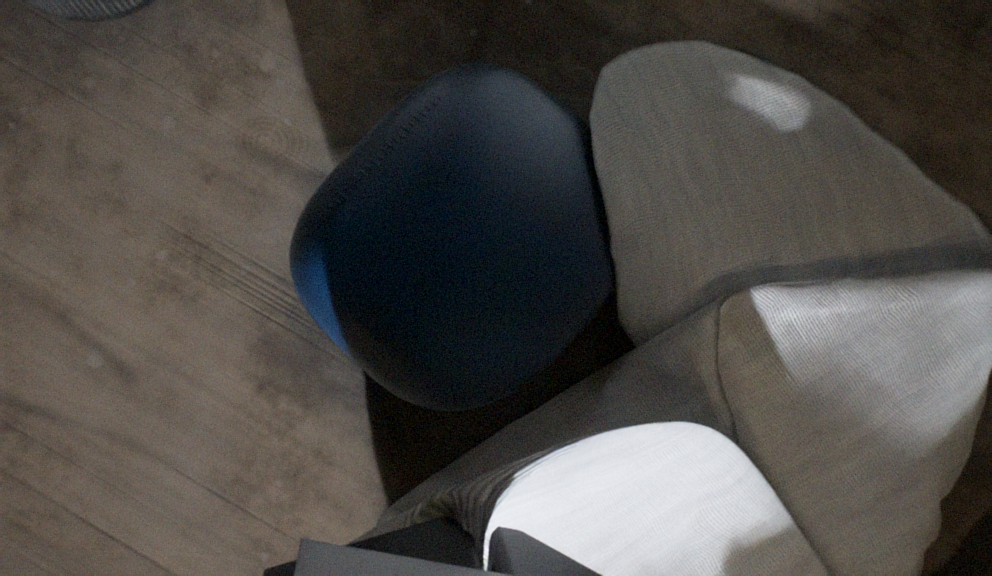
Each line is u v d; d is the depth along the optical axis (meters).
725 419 0.406
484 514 0.273
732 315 0.412
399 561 0.218
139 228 0.423
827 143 0.420
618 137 0.402
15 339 0.421
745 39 0.425
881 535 0.406
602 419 0.408
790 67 0.425
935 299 0.407
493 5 0.427
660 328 0.414
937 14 0.425
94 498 0.418
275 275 0.422
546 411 0.411
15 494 0.418
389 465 0.417
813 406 0.411
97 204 0.424
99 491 0.418
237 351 0.420
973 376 0.406
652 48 0.417
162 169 0.424
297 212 0.423
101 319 0.421
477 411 0.418
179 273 0.422
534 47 0.426
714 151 0.418
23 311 0.422
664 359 0.406
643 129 0.408
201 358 0.420
